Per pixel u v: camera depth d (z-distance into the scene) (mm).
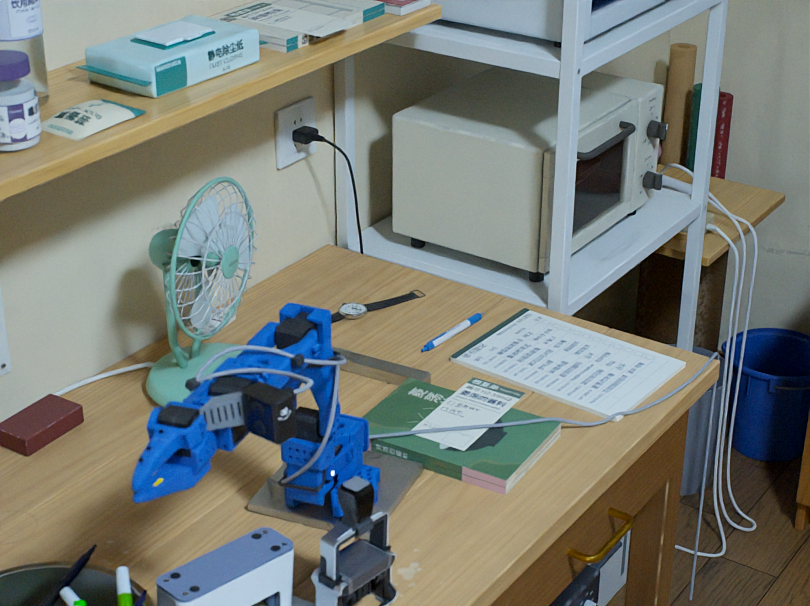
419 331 2014
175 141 1927
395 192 2237
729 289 3301
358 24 1878
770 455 3091
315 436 1544
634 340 1994
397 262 2235
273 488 1655
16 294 1762
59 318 1833
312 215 2227
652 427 1799
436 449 1712
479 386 1841
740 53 3078
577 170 2310
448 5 2051
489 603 1532
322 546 1419
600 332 2014
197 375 1374
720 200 2763
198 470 1288
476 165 2131
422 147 2175
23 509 1636
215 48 1671
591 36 1983
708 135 2393
